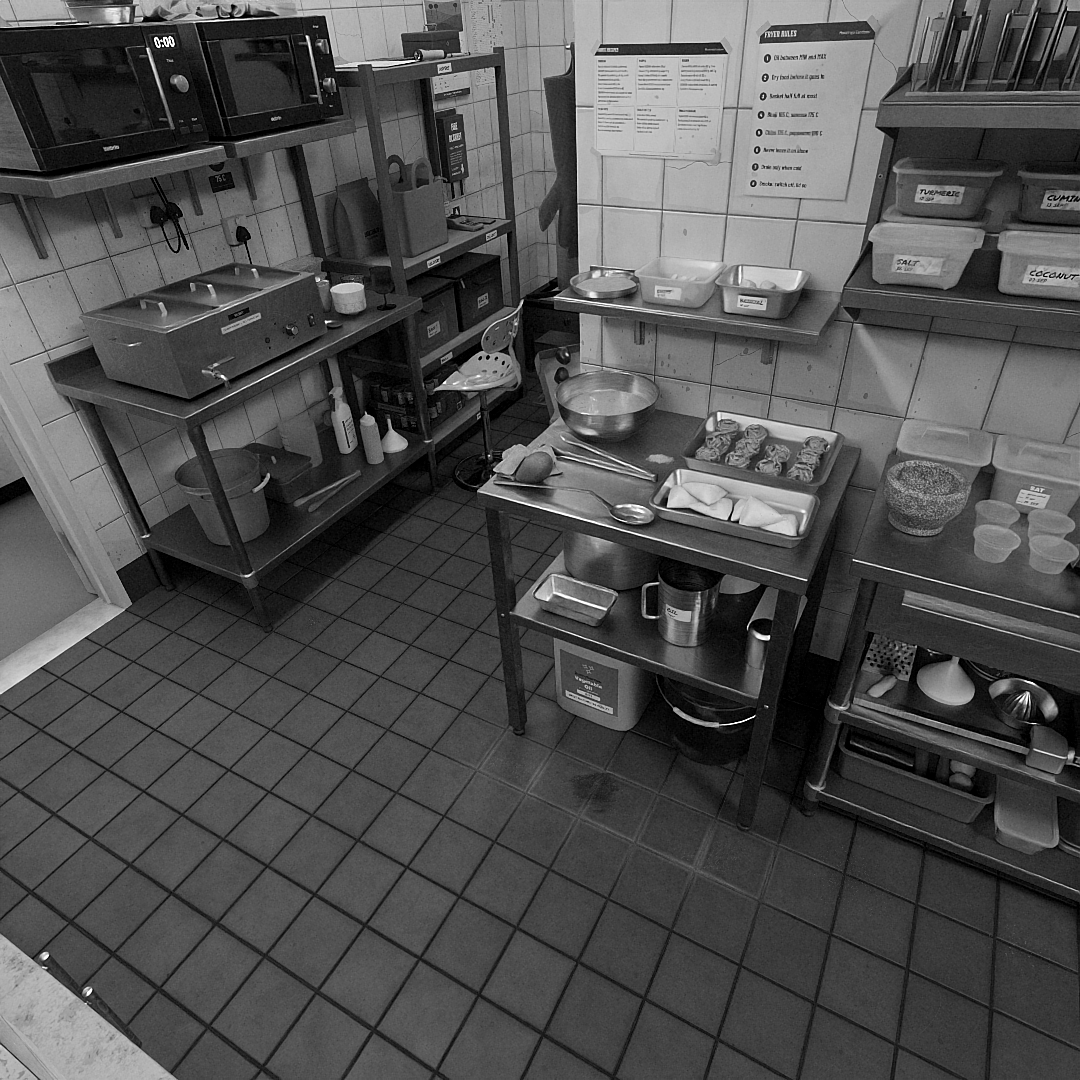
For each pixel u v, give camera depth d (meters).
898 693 1.685
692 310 1.603
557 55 3.942
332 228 3.123
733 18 1.427
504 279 4.384
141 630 2.619
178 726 2.254
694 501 1.557
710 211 1.639
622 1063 1.493
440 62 2.791
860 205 1.493
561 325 4.019
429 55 2.825
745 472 1.619
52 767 2.151
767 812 1.931
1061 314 1.161
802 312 1.563
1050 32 1.192
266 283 2.309
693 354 1.843
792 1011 1.555
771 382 1.785
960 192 1.282
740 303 1.537
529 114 4.181
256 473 2.505
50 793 2.079
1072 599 1.289
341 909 1.774
